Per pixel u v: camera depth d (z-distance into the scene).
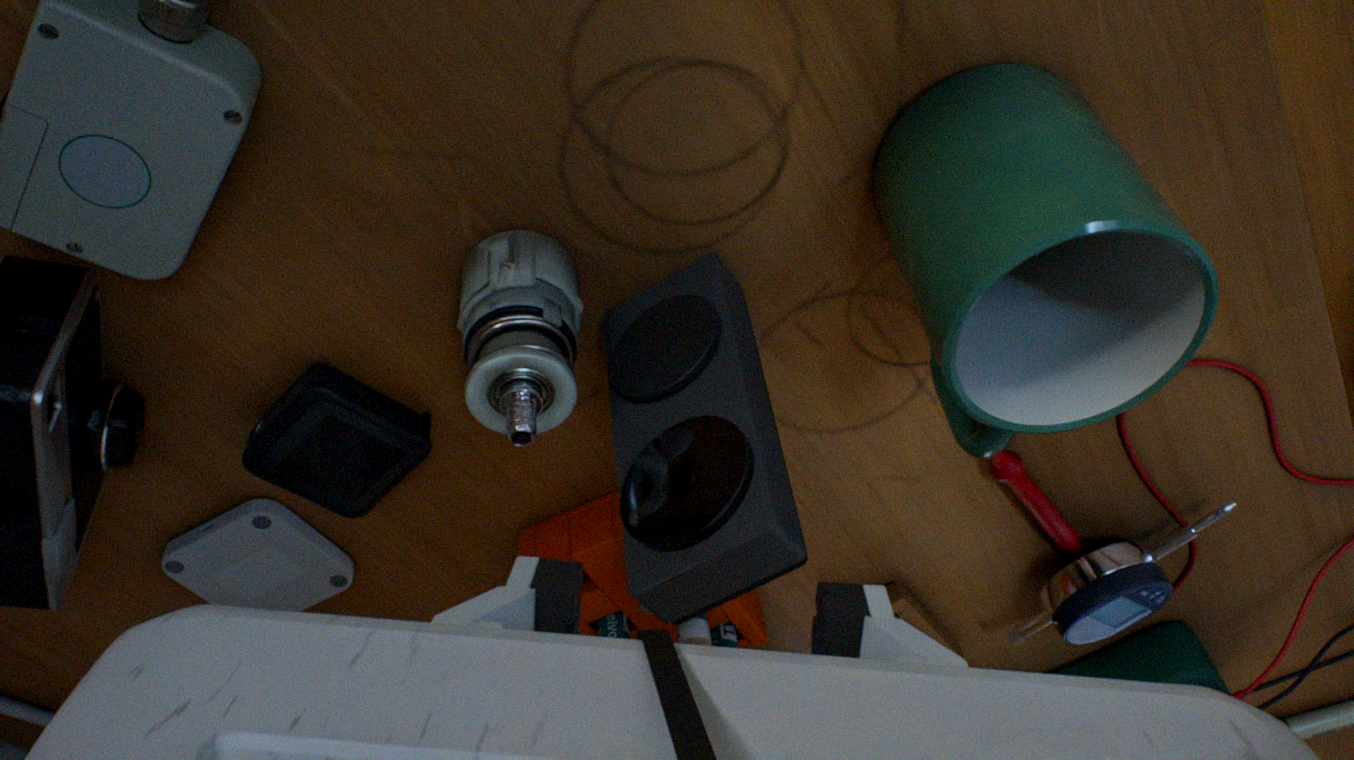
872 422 0.479
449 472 0.472
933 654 0.218
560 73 0.356
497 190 0.383
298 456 0.432
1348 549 0.580
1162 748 0.180
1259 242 0.434
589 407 0.455
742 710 0.182
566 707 0.179
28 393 0.335
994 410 0.348
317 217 0.382
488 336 0.363
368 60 0.347
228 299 0.401
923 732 0.180
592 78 0.359
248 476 0.461
